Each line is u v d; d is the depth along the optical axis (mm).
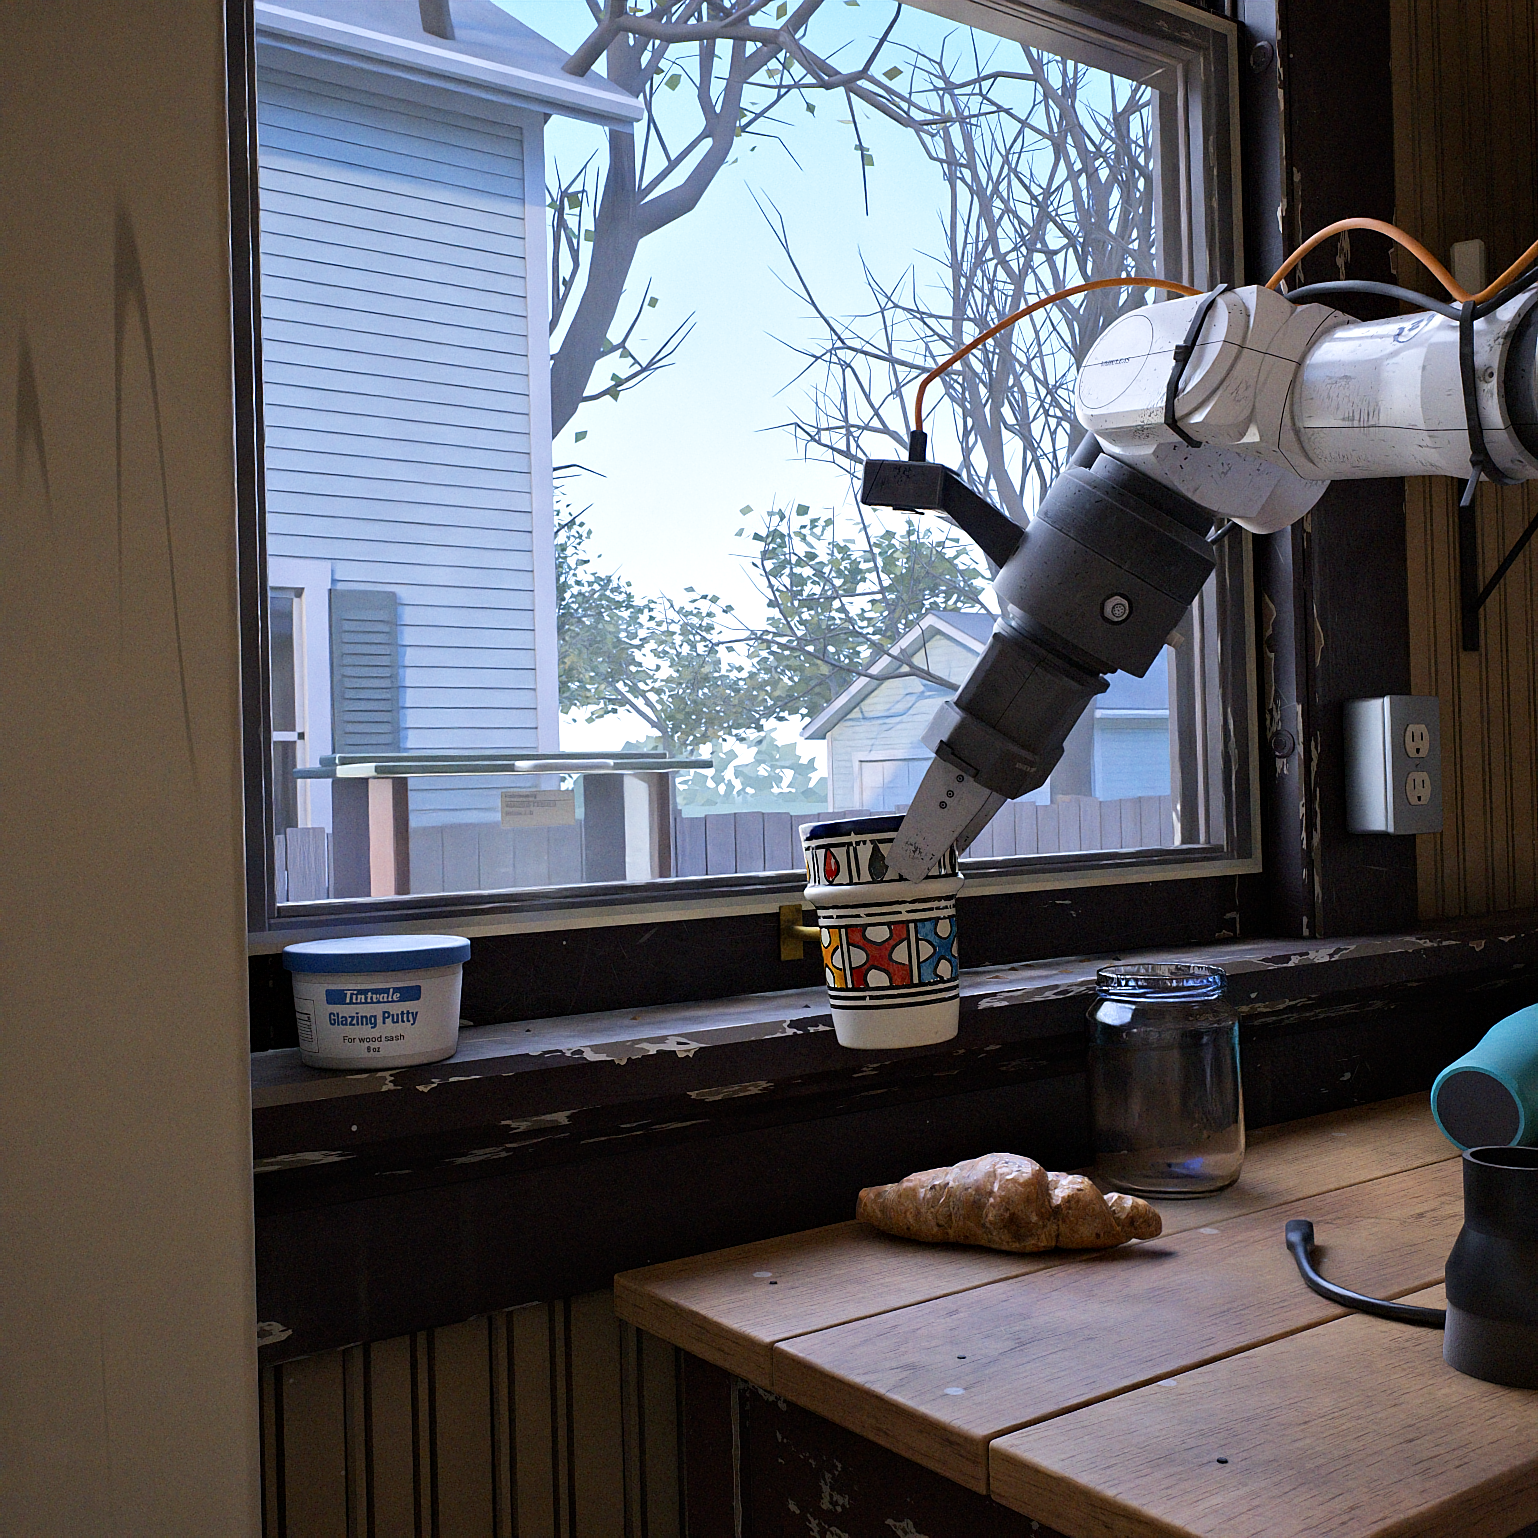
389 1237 845
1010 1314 783
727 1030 928
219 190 238
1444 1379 685
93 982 225
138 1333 228
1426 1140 1127
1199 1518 563
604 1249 919
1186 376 709
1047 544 780
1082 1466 608
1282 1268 844
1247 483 772
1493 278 1565
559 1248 902
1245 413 693
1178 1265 854
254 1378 238
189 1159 232
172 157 234
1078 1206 872
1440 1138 1132
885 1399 685
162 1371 230
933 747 785
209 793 235
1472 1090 1065
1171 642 795
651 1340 957
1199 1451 619
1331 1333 745
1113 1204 883
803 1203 1001
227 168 240
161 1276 230
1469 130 1549
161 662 232
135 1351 227
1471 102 1550
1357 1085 1329
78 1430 223
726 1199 968
